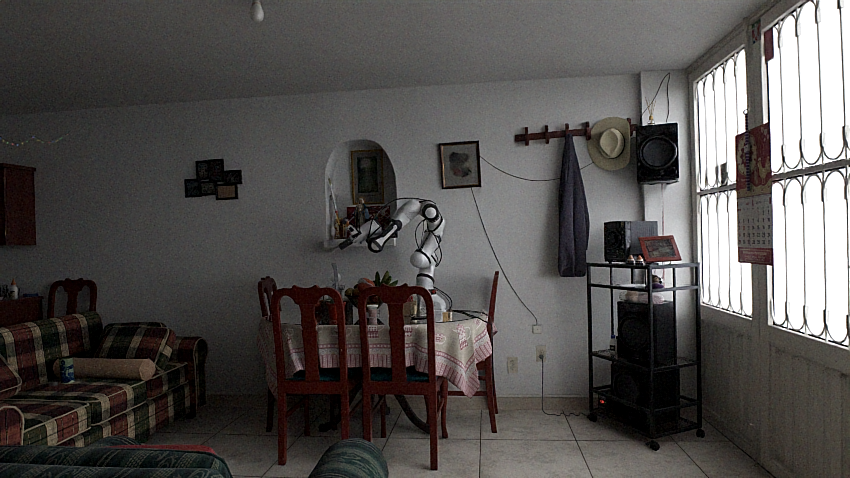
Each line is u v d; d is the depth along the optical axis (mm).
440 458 2869
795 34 2236
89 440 2611
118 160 3976
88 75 3222
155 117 3936
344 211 3980
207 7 2361
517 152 3629
